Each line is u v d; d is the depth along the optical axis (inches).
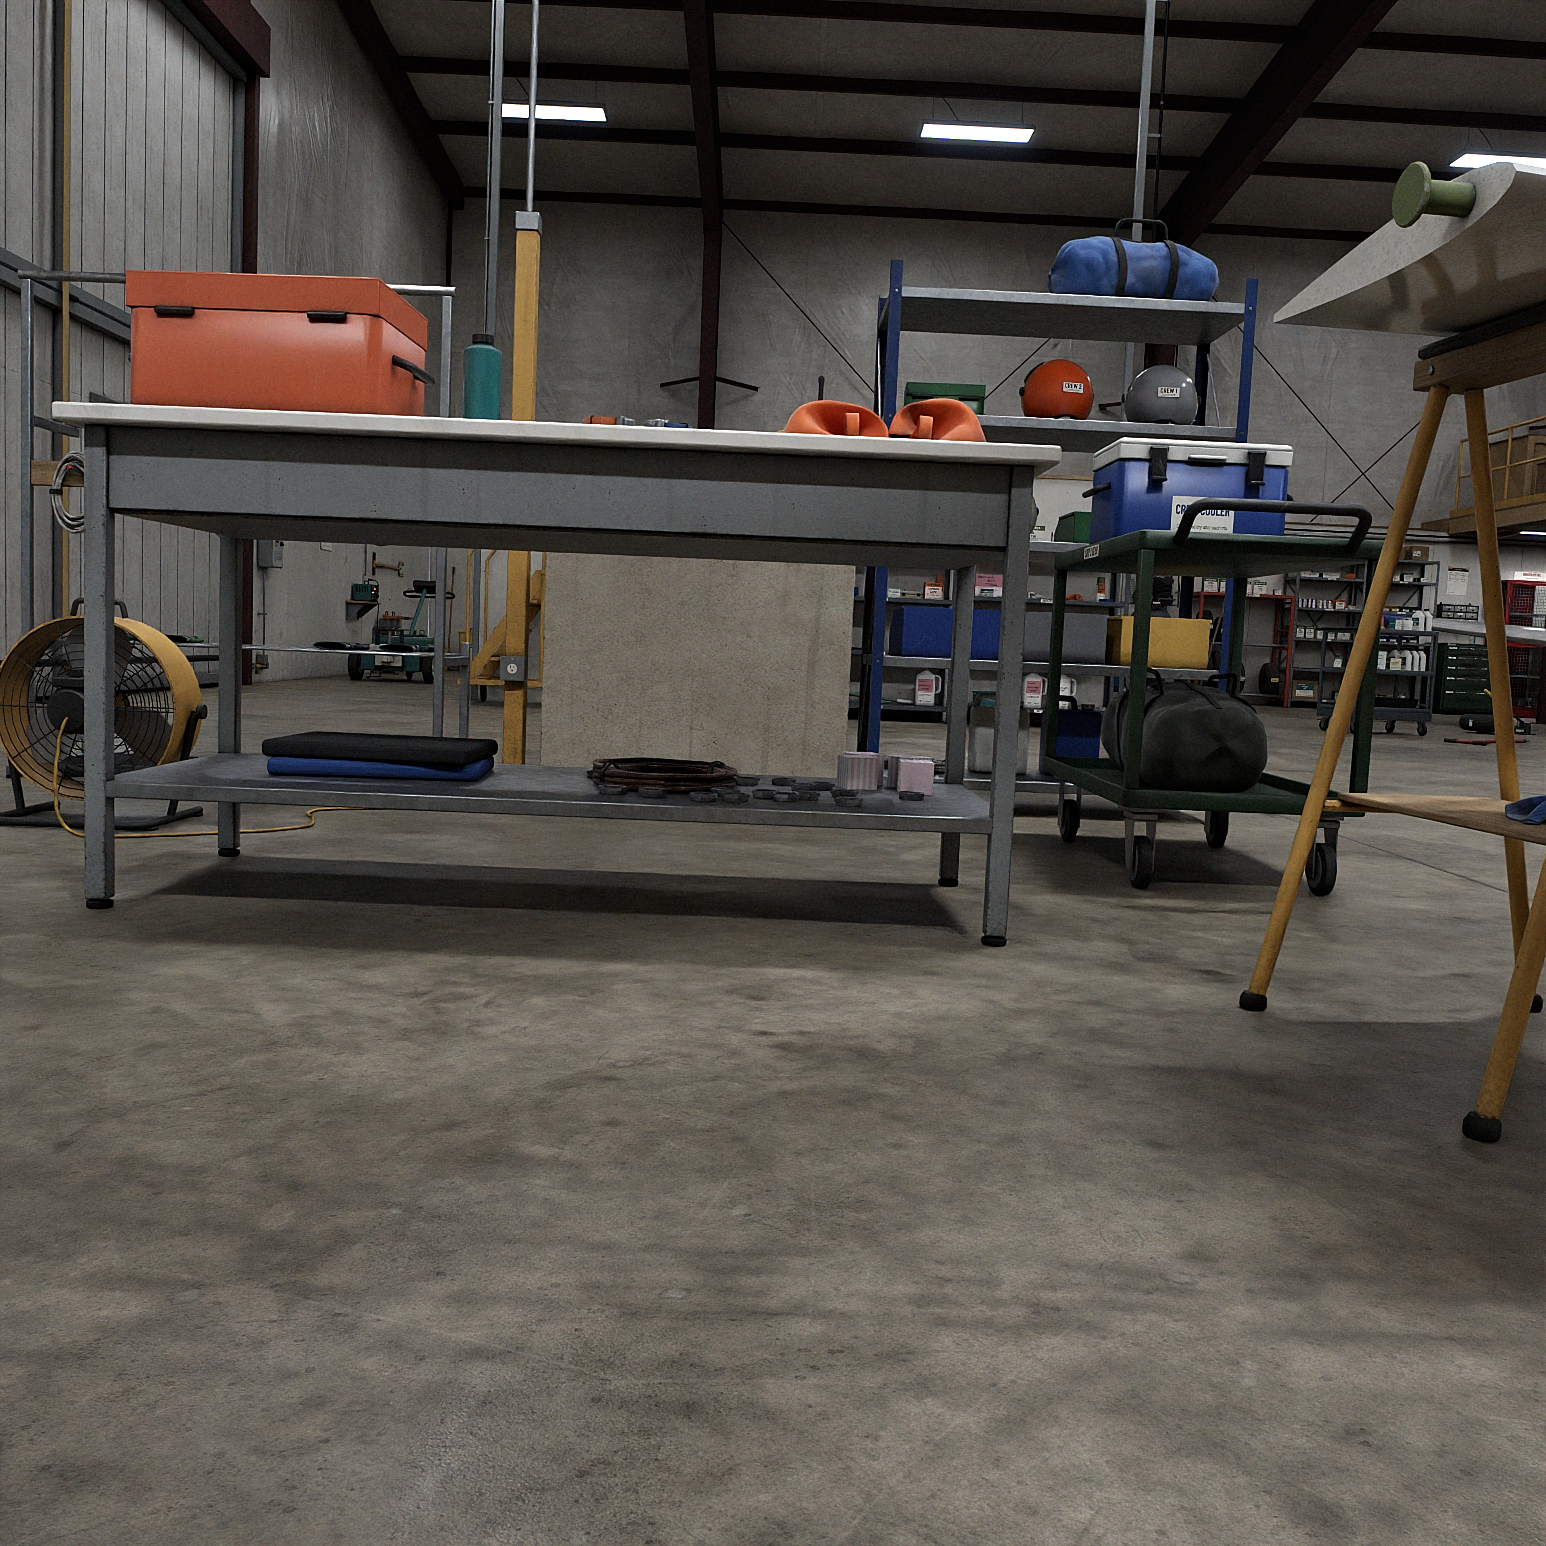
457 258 743.64
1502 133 624.46
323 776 109.66
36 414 330.21
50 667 342.31
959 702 125.76
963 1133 62.28
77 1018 73.74
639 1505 34.45
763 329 748.83
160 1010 75.99
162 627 405.59
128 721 144.64
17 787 144.23
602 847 141.77
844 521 99.62
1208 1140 62.69
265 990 81.13
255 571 475.96
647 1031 76.27
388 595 647.85
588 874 125.43
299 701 379.28
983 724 192.21
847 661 181.46
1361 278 72.29
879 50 577.38
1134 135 644.02
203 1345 41.08
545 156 694.46
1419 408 756.60
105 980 81.68
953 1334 43.85
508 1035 74.33
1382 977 97.41
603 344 748.43
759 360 750.18
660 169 705.59
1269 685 717.15
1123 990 90.42
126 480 98.77
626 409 751.95
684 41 576.68
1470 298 73.27
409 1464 35.70
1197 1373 42.03
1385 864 154.17
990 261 746.68
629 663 181.17
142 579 391.30
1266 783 152.56
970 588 124.81
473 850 136.17
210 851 128.71
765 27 563.32
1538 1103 70.03
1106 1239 51.53
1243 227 743.21
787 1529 33.76
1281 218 733.34
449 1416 37.99
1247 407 178.96
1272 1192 56.79
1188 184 691.76
